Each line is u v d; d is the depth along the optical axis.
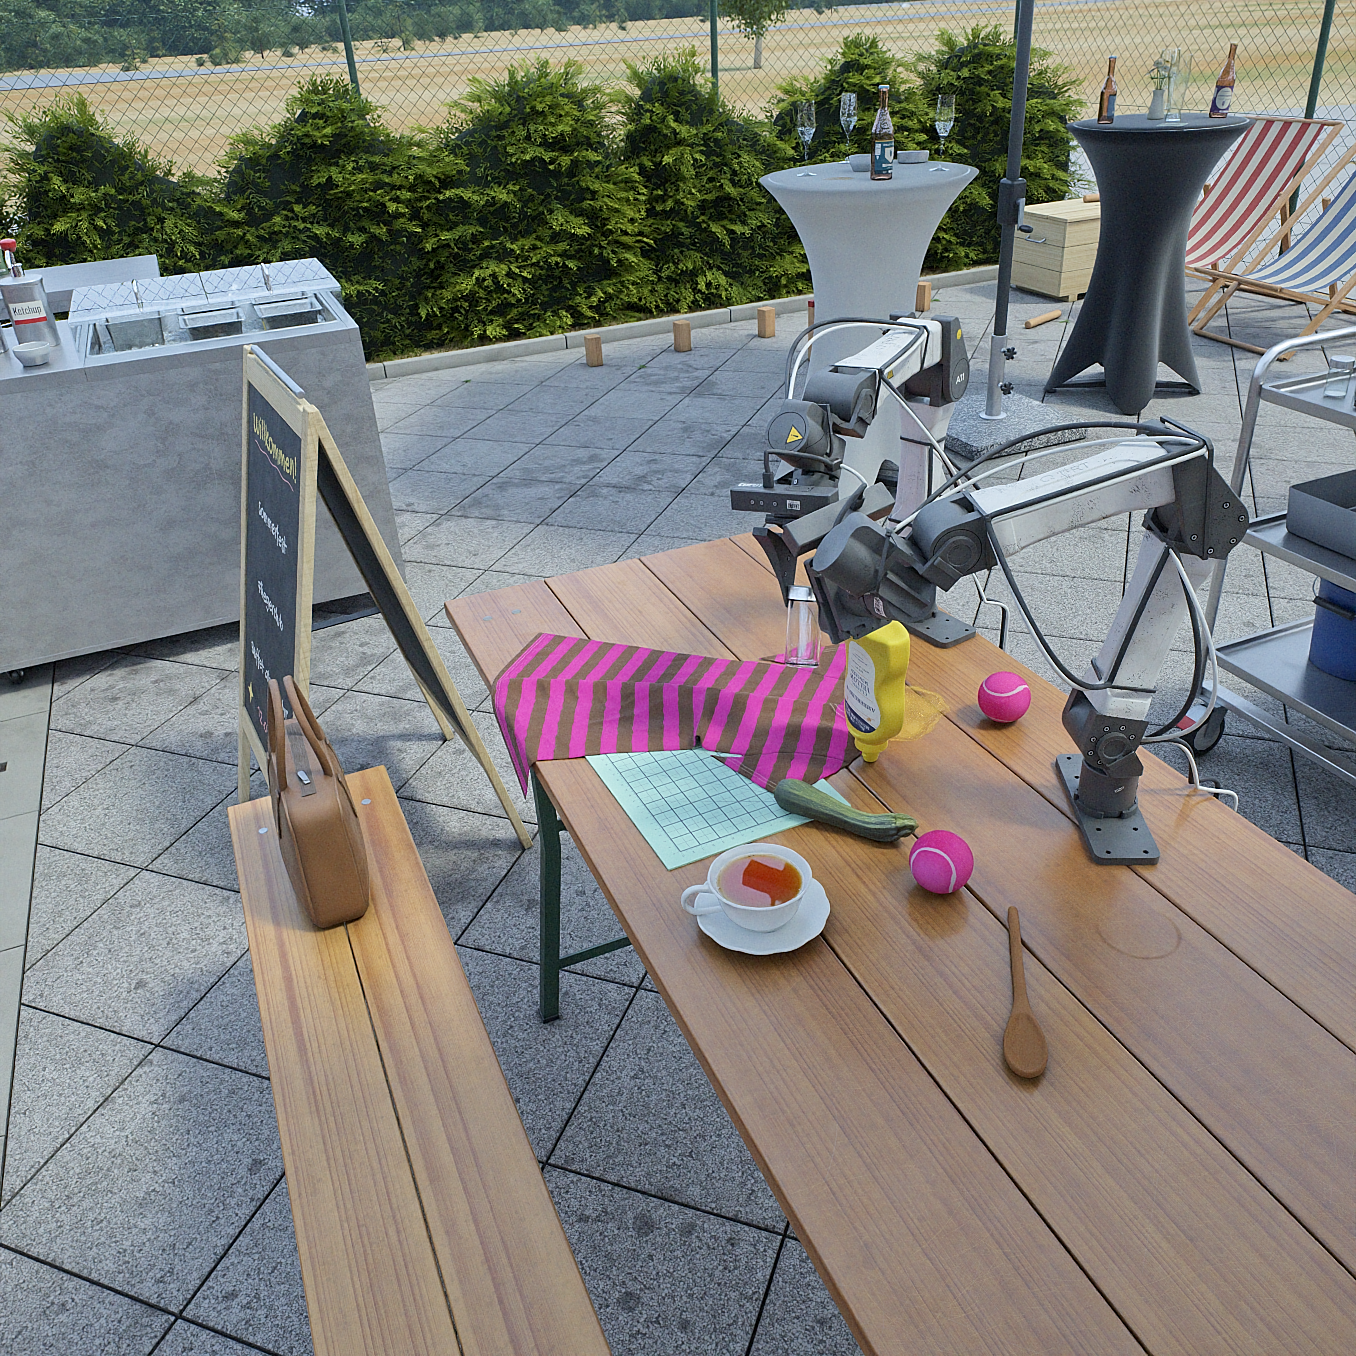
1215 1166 0.933
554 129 6.173
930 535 1.128
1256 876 1.228
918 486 1.629
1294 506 2.389
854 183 3.525
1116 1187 0.922
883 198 3.488
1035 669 3.105
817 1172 0.949
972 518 1.112
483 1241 1.232
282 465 2.147
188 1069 2.070
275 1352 1.623
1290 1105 0.979
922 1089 1.015
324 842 1.602
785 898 1.164
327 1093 1.414
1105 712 1.234
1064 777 1.381
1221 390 5.061
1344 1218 0.888
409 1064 1.447
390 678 3.260
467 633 1.812
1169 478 1.103
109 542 3.198
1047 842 1.295
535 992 2.185
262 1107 1.988
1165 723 2.848
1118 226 4.692
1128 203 4.600
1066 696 1.556
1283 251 6.094
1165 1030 1.056
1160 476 1.101
